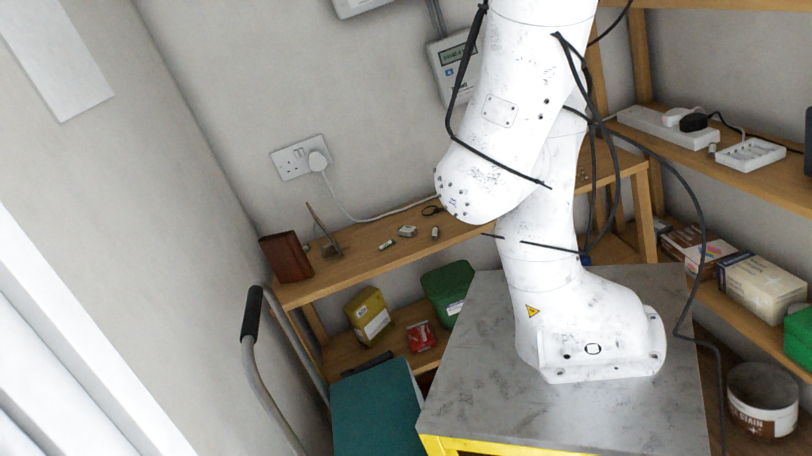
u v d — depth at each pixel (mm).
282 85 1255
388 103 1325
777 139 1041
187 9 1150
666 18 1266
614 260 1437
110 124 786
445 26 1275
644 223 1276
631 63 1413
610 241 1520
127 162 793
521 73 521
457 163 576
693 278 1302
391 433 920
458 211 597
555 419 678
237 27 1184
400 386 1015
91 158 692
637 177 1217
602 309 702
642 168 1204
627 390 681
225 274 1027
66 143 646
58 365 278
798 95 986
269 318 1203
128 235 710
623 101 1455
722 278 1209
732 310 1176
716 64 1163
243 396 882
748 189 944
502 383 761
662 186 1573
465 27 1286
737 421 1319
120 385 305
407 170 1410
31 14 677
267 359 1077
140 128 892
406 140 1375
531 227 671
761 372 1311
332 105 1299
